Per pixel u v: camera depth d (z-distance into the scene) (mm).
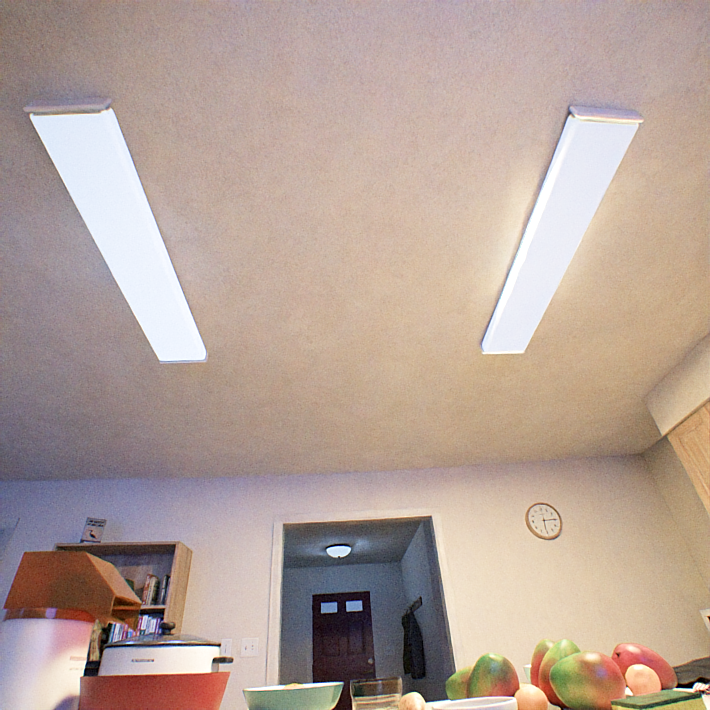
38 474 3141
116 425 2616
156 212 1462
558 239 1610
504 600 2875
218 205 1464
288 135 1289
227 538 3063
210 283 1750
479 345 2226
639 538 3181
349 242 1642
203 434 2780
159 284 1645
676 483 3263
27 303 1743
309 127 1274
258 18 1034
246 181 1401
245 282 1763
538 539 3159
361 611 6025
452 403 2684
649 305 2059
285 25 1052
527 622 2788
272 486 3343
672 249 1769
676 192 1537
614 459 3623
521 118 1291
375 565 6453
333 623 5908
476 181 1464
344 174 1411
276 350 2137
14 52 1033
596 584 2957
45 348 1984
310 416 2683
